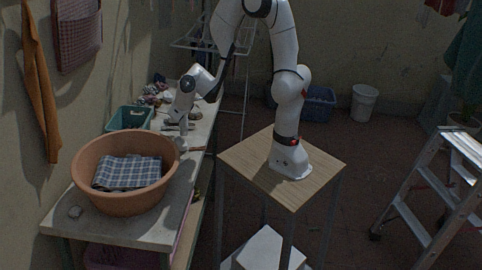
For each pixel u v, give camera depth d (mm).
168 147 1374
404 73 3839
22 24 955
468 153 1885
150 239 1136
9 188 1002
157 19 2214
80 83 1347
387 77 3876
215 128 2284
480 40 1427
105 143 1366
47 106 1084
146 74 2098
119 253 1655
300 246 2279
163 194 1284
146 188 1133
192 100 1439
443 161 3317
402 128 3799
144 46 2021
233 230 2337
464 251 2379
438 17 3553
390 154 3332
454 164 2214
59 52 1187
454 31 3598
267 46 3842
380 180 2969
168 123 1760
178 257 1703
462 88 1504
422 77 3839
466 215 1841
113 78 1642
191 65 1457
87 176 1271
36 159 1114
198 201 2042
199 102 1989
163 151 1397
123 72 1753
